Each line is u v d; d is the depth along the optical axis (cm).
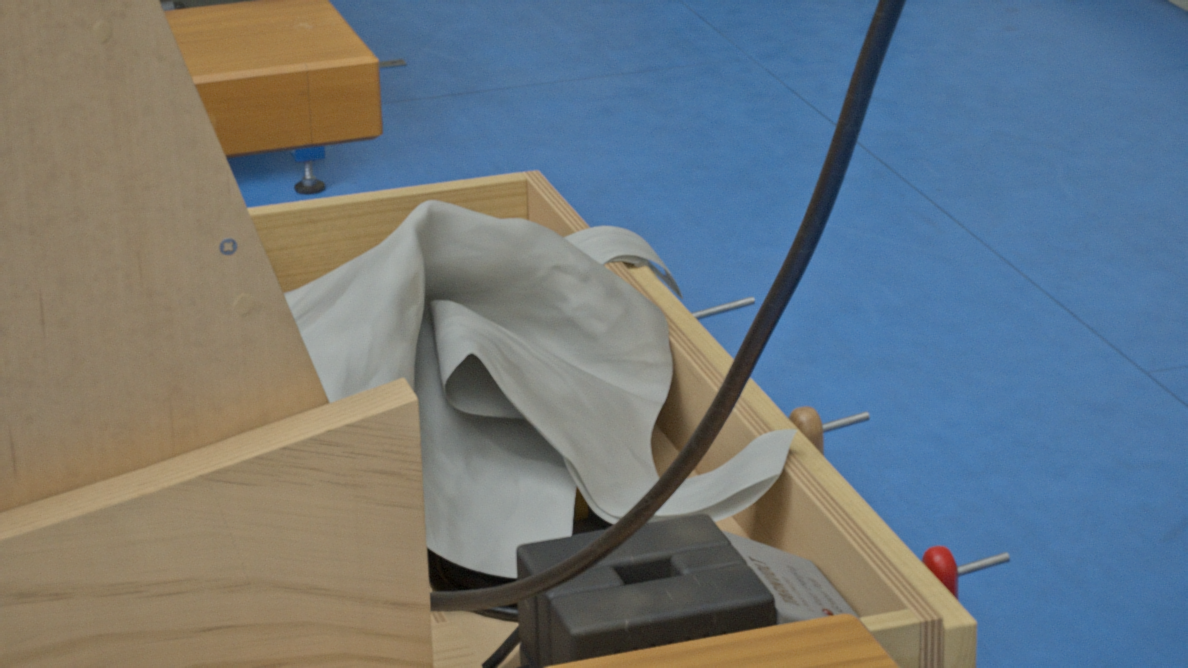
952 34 428.5
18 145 101.5
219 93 201.1
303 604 108.9
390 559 109.3
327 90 203.4
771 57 420.6
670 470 117.6
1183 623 261.3
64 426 105.8
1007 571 271.5
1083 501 284.6
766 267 344.4
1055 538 277.5
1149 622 261.7
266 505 106.9
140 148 102.9
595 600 141.2
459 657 118.1
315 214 195.3
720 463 166.3
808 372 315.5
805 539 154.0
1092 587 268.1
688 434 171.5
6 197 102.0
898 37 427.9
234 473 106.1
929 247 349.0
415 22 441.7
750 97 403.8
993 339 322.5
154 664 107.9
